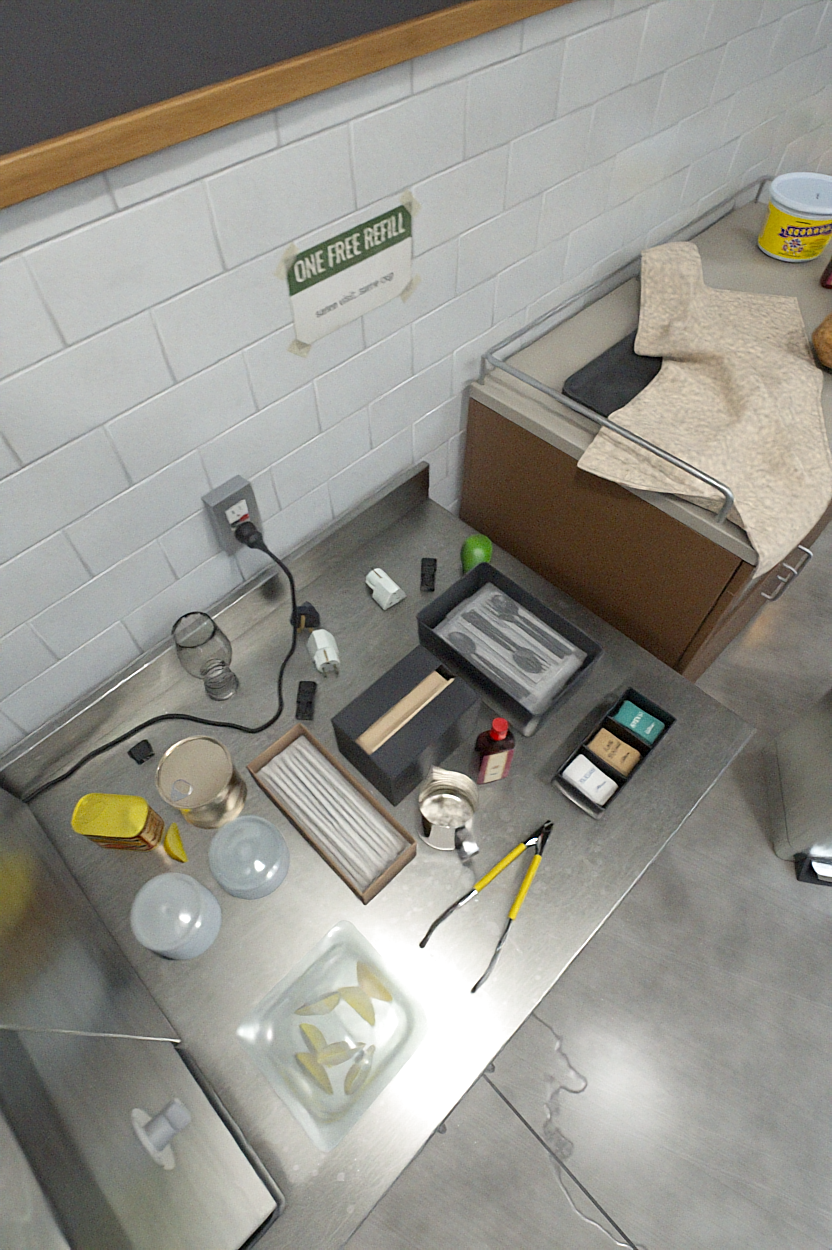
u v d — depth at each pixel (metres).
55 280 0.642
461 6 0.760
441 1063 0.799
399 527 1.301
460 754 1.029
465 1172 1.384
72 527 0.830
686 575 1.125
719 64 1.221
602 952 1.618
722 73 1.246
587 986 1.577
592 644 1.037
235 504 0.974
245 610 1.133
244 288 0.800
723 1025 1.521
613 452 1.110
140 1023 0.714
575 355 1.279
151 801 0.999
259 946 0.880
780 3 1.242
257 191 0.736
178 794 0.900
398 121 0.809
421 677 0.974
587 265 1.318
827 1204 1.336
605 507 1.171
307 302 0.879
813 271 1.434
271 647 1.151
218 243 0.743
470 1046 0.808
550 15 0.875
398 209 0.893
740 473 1.074
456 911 0.899
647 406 1.155
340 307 0.925
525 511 1.346
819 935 1.623
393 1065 0.799
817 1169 1.368
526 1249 1.312
